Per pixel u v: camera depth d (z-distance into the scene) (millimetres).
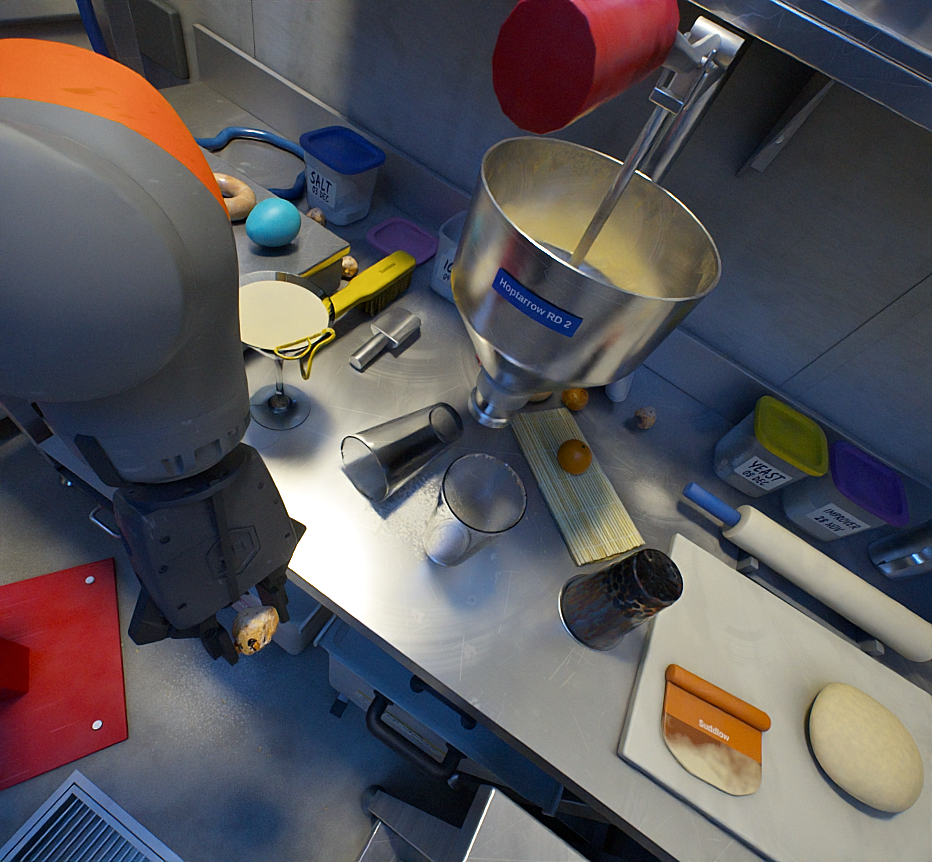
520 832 425
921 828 538
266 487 332
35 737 1001
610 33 112
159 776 1030
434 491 619
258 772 1081
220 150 896
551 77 113
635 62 132
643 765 490
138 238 172
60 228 158
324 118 914
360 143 841
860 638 676
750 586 661
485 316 414
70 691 1057
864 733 527
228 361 262
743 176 654
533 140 450
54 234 157
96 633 1128
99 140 180
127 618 1172
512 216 517
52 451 1091
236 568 329
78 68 194
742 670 584
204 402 251
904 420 745
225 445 274
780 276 707
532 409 752
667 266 486
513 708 499
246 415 291
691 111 531
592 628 535
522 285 368
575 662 546
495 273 382
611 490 694
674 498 734
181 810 1011
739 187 664
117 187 167
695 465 789
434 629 522
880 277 648
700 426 850
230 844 1004
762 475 737
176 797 1020
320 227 699
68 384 186
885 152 571
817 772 539
